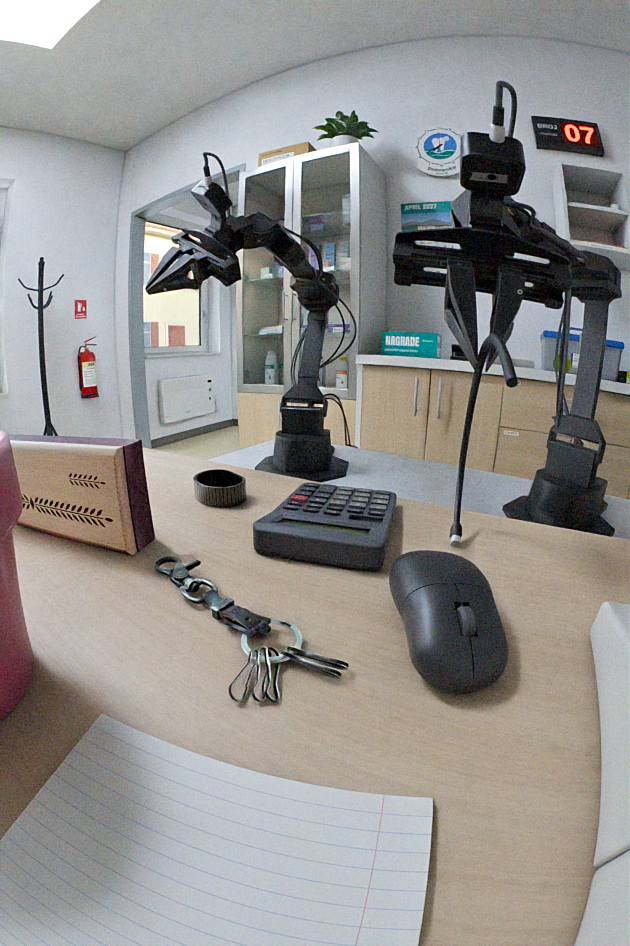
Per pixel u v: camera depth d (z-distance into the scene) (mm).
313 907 60
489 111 1155
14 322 2058
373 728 141
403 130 1407
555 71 845
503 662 153
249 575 262
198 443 3733
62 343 2475
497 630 164
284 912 57
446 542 309
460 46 1016
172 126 2039
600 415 1077
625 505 621
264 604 231
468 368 1268
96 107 1540
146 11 722
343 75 1394
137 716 139
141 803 92
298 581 257
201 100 1785
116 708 141
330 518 314
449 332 1671
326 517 316
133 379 2909
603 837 56
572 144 998
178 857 74
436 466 875
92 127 1788
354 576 263
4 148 1390
